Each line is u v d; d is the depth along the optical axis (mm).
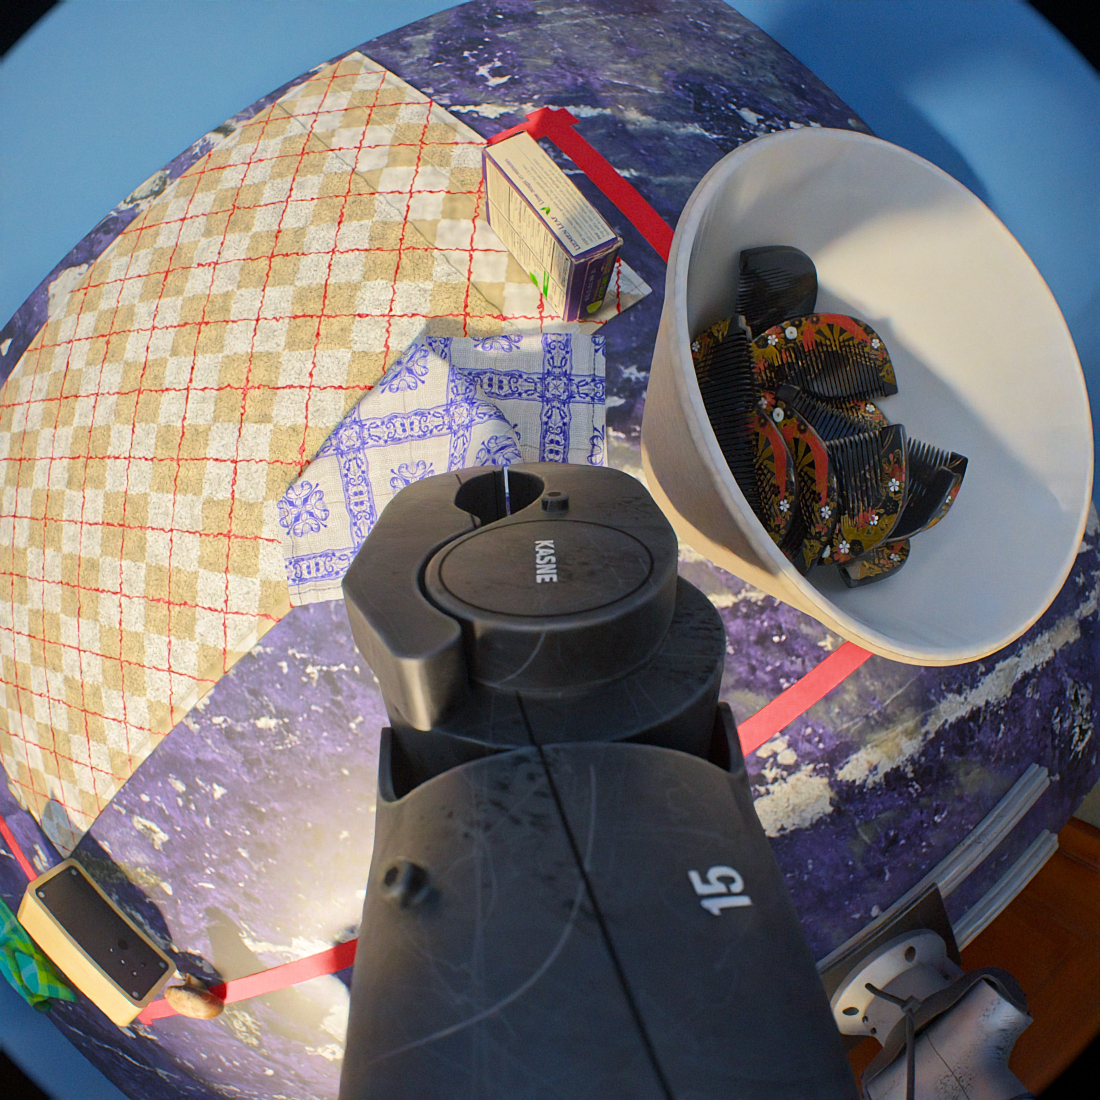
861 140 142
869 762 310
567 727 80
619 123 311
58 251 287
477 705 86
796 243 209
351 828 301
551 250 244
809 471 219
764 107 314
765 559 138
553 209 231
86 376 295
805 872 308
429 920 52
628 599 87
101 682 293
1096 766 318
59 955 221
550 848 56
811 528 221
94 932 251
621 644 86
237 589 297
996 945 606
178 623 295
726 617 308
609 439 308
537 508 124
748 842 63
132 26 159
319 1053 297
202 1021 294
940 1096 143
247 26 225
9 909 286
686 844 58
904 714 311
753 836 65
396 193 302
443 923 51
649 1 314
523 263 293
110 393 295
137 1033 290
